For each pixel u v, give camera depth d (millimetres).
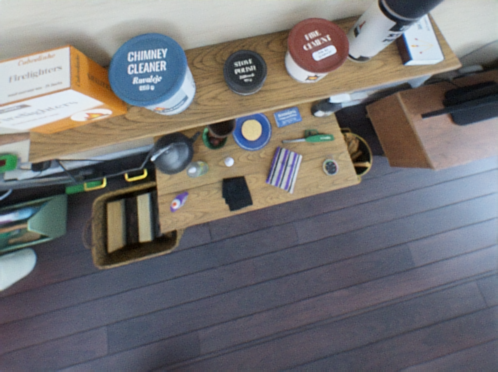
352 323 1327
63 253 1453
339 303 1359
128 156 1651
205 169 944
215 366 1269
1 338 1315
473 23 707
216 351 1290
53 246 1466
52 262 1437
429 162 1175
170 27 390
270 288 1385
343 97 869
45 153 400
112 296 1377
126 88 318
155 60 333
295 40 383
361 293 1374
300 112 1112
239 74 412
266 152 1050
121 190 1289
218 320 1336
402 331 1313
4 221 1377
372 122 1587
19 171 1351
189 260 1436
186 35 423
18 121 328
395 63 454
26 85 286
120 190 1286
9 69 294
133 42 343
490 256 1432
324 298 1367
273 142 1065
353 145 1521
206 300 1368
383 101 1429
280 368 1264
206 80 445
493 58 1357
